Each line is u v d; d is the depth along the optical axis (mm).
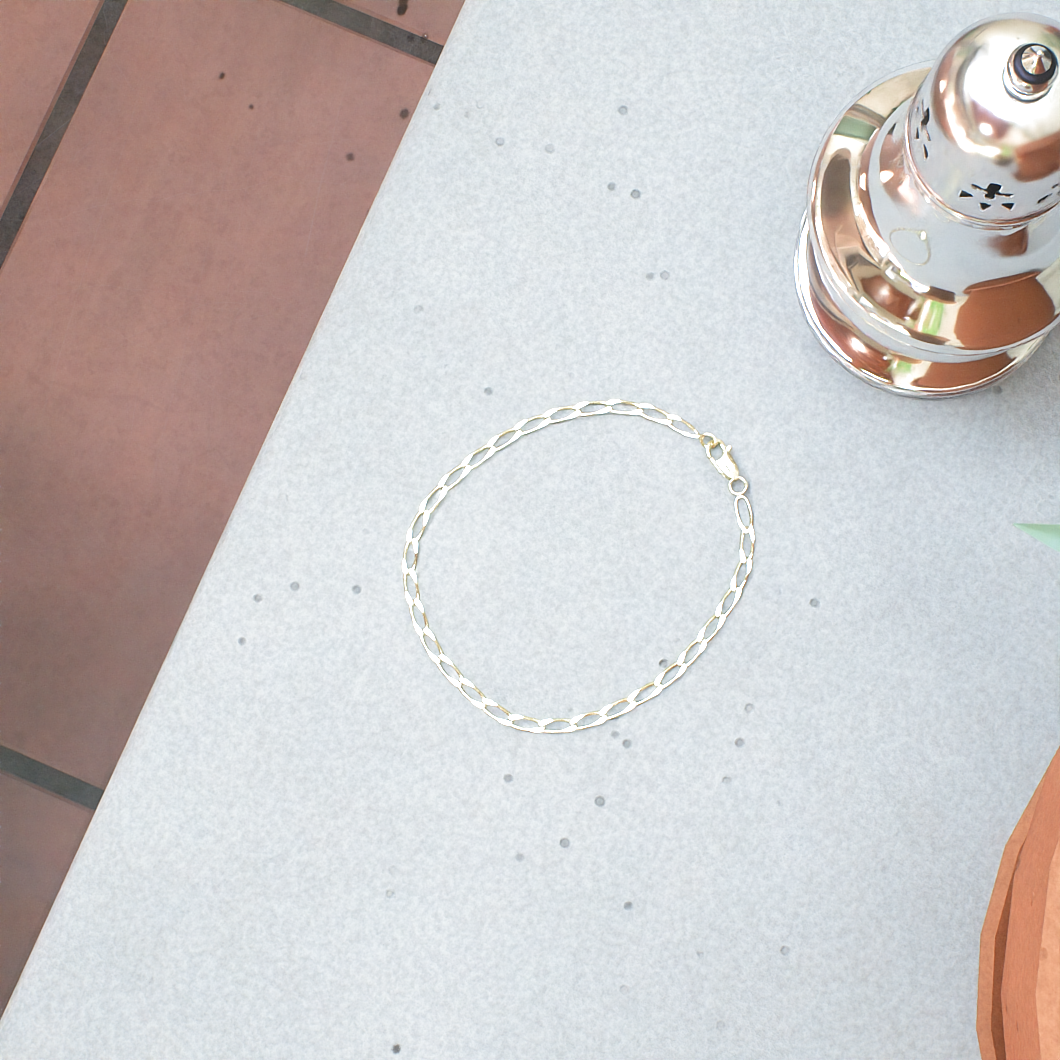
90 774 980
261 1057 511
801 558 525
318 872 516
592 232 535
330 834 517
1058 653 521
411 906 515
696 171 537
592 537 526
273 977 513
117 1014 513
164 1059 511
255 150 1016
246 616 524
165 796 519
